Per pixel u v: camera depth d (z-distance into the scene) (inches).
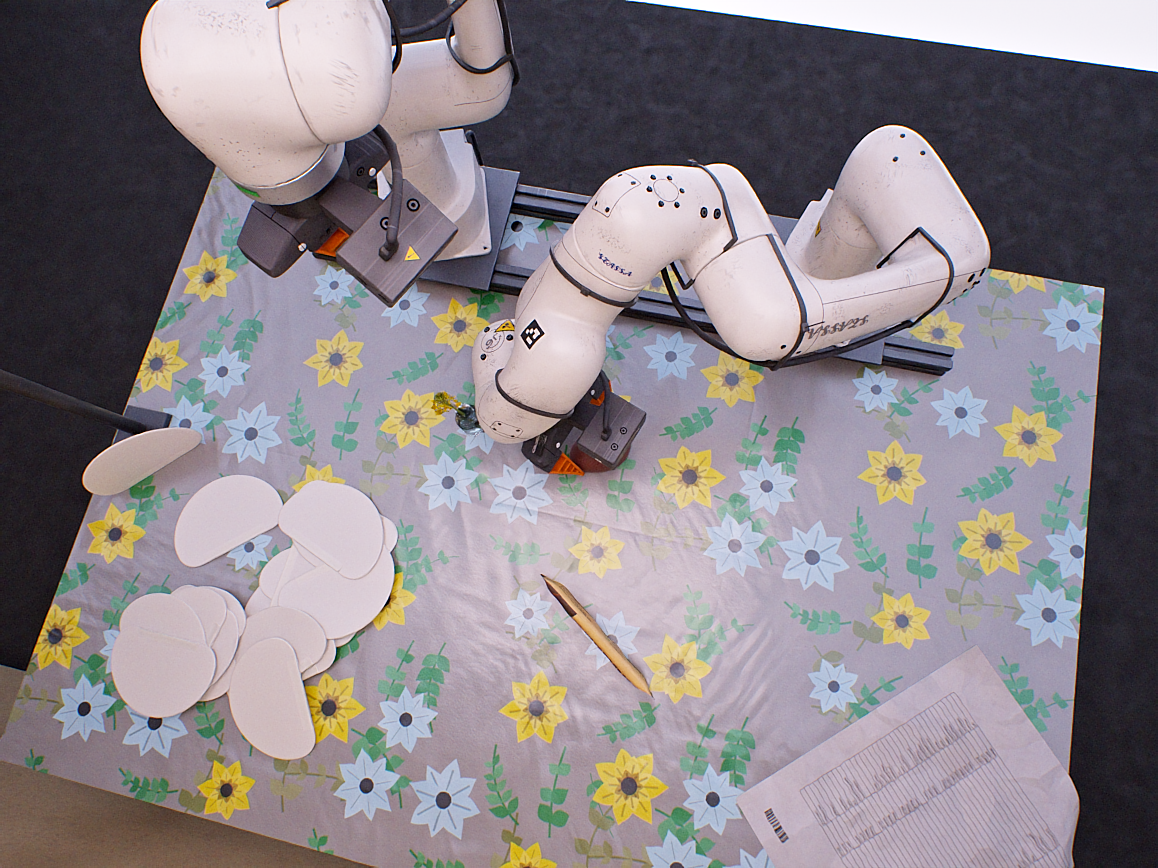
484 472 36.11
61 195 78.95
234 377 38.12
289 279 39.25
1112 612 62.63
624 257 21.29
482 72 25.95
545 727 33.16
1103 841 58.66
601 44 79.22
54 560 69.47
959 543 33.93
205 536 36.05
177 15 13.86
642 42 78.96
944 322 36.46
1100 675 61.53
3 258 77.56
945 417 35.34
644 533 34.93
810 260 32.04
